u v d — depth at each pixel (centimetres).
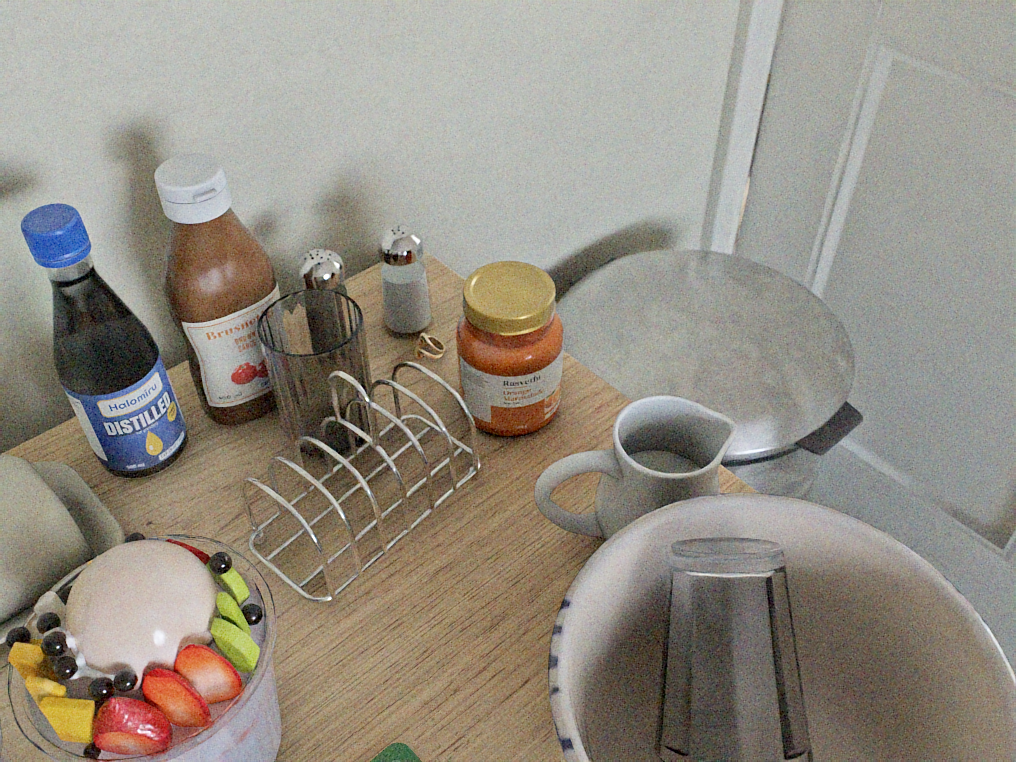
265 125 68.9
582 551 58.6
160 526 60.3
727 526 48.2
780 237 121.2
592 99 92.1
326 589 56.8
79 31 56.7
